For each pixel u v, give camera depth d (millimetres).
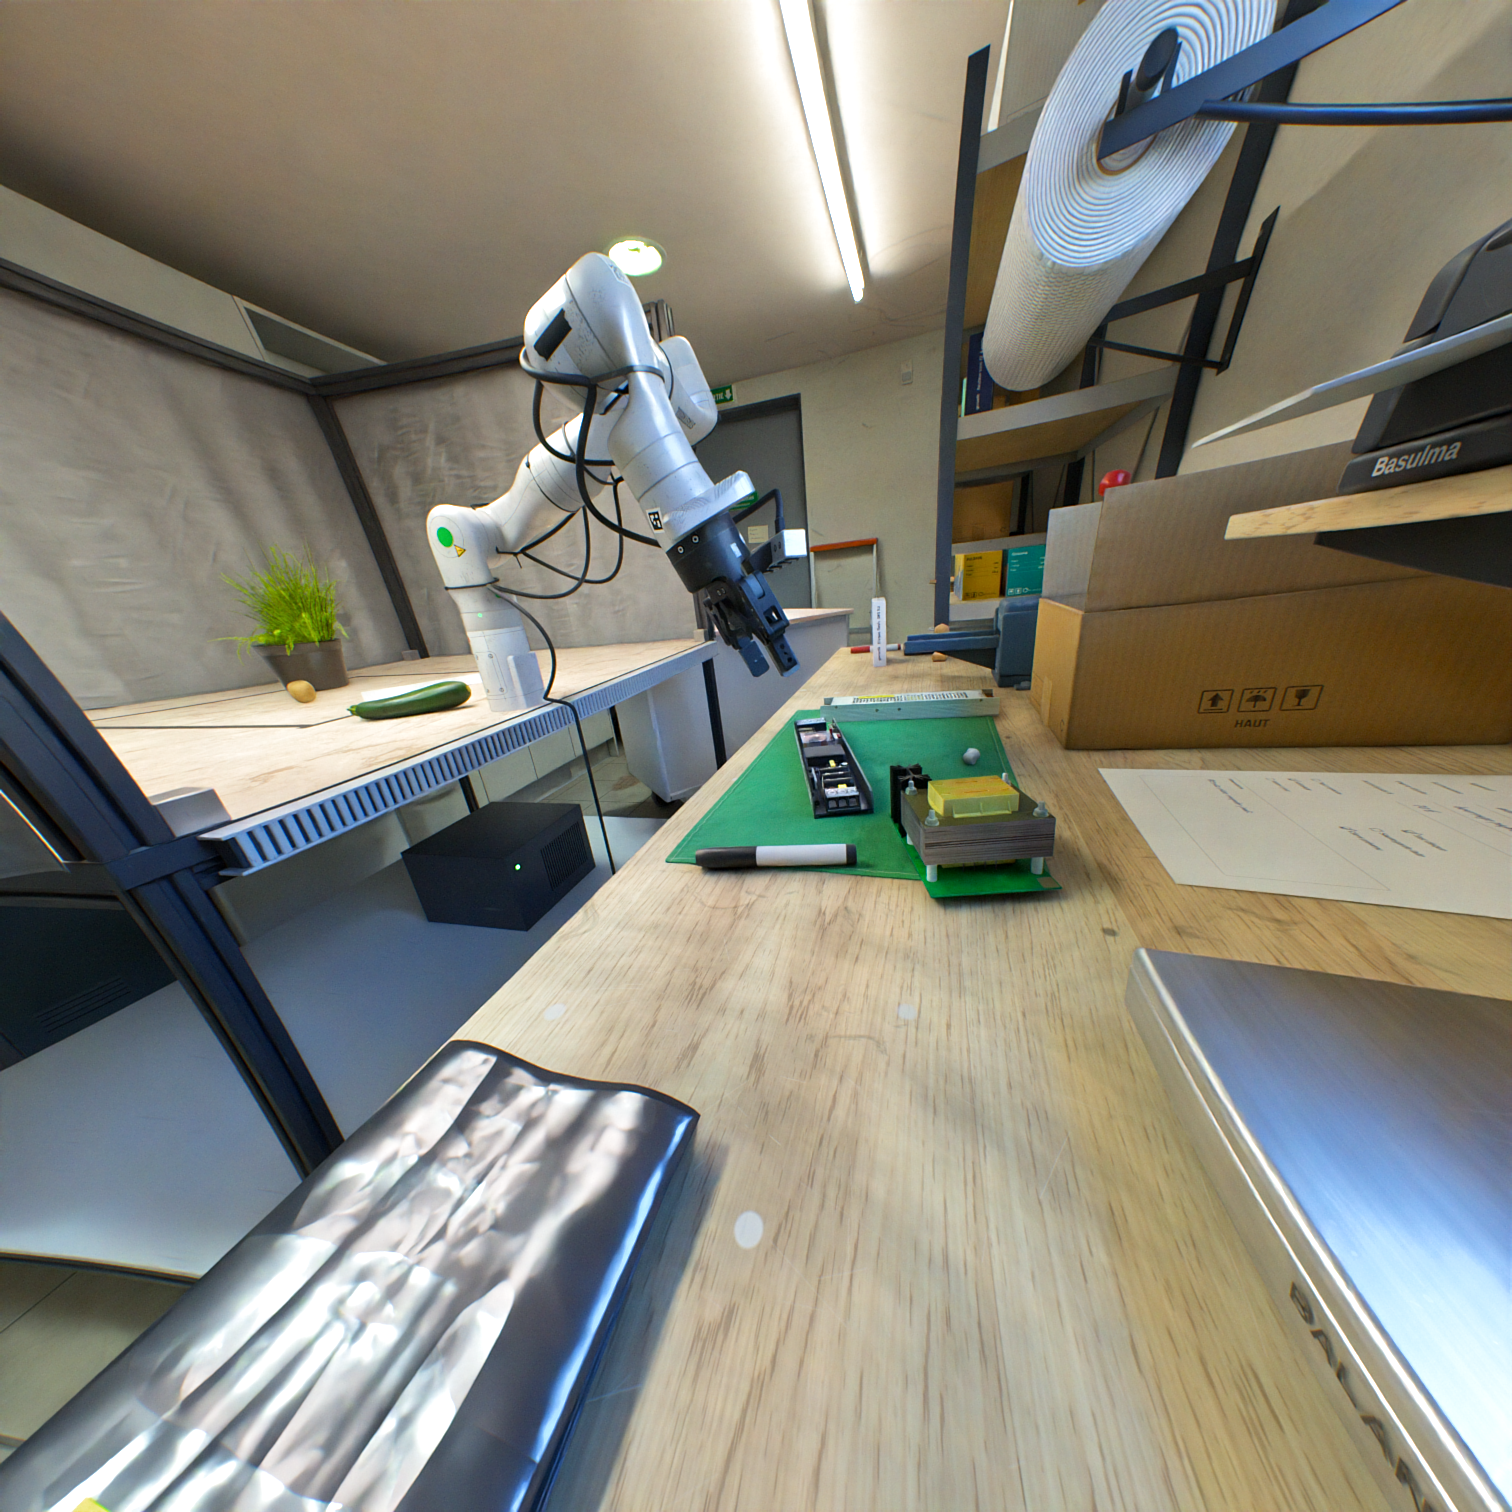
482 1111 226
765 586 485
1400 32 817
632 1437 156
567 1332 160
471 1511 139
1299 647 504
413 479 1861
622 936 355
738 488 455
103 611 1399
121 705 1407
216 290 1953
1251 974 218
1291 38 593
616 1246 176
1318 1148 162
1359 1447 140
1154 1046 218
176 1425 162
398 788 673
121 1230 912
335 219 1813
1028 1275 176
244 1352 171
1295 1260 150
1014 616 832
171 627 1484
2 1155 1080
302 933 1596
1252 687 524
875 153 1706
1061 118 652
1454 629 479
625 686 1177
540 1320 162
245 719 1103
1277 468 458
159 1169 988
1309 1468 149
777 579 3801
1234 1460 149
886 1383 159
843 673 1134
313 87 1442
